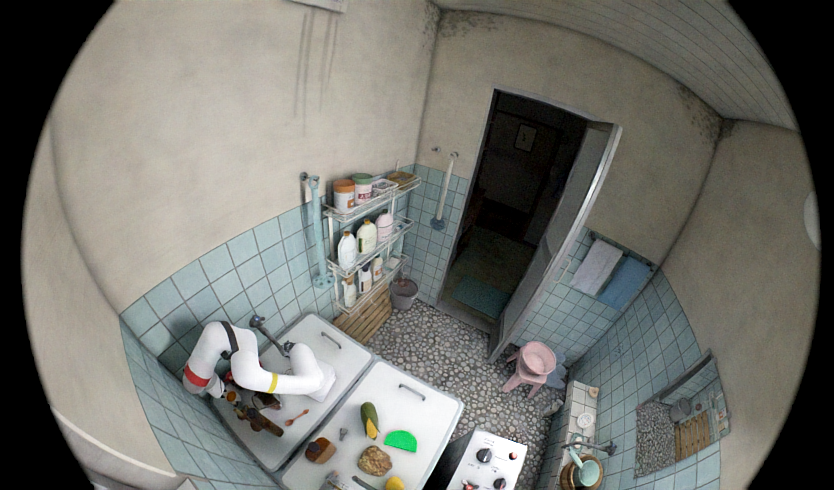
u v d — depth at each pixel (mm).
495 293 2360
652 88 608
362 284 1369
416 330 1874
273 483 442
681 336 624
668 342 704
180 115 300
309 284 1059
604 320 1361
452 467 656
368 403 758
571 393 1134
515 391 1517
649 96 643
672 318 739
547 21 696
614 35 511
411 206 1706
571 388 1168
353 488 522
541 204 2956
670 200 821
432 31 950
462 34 945
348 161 964
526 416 1354
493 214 4035
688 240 756
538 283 1246
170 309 437
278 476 487
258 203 652
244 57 362
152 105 215
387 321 1899
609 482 524
